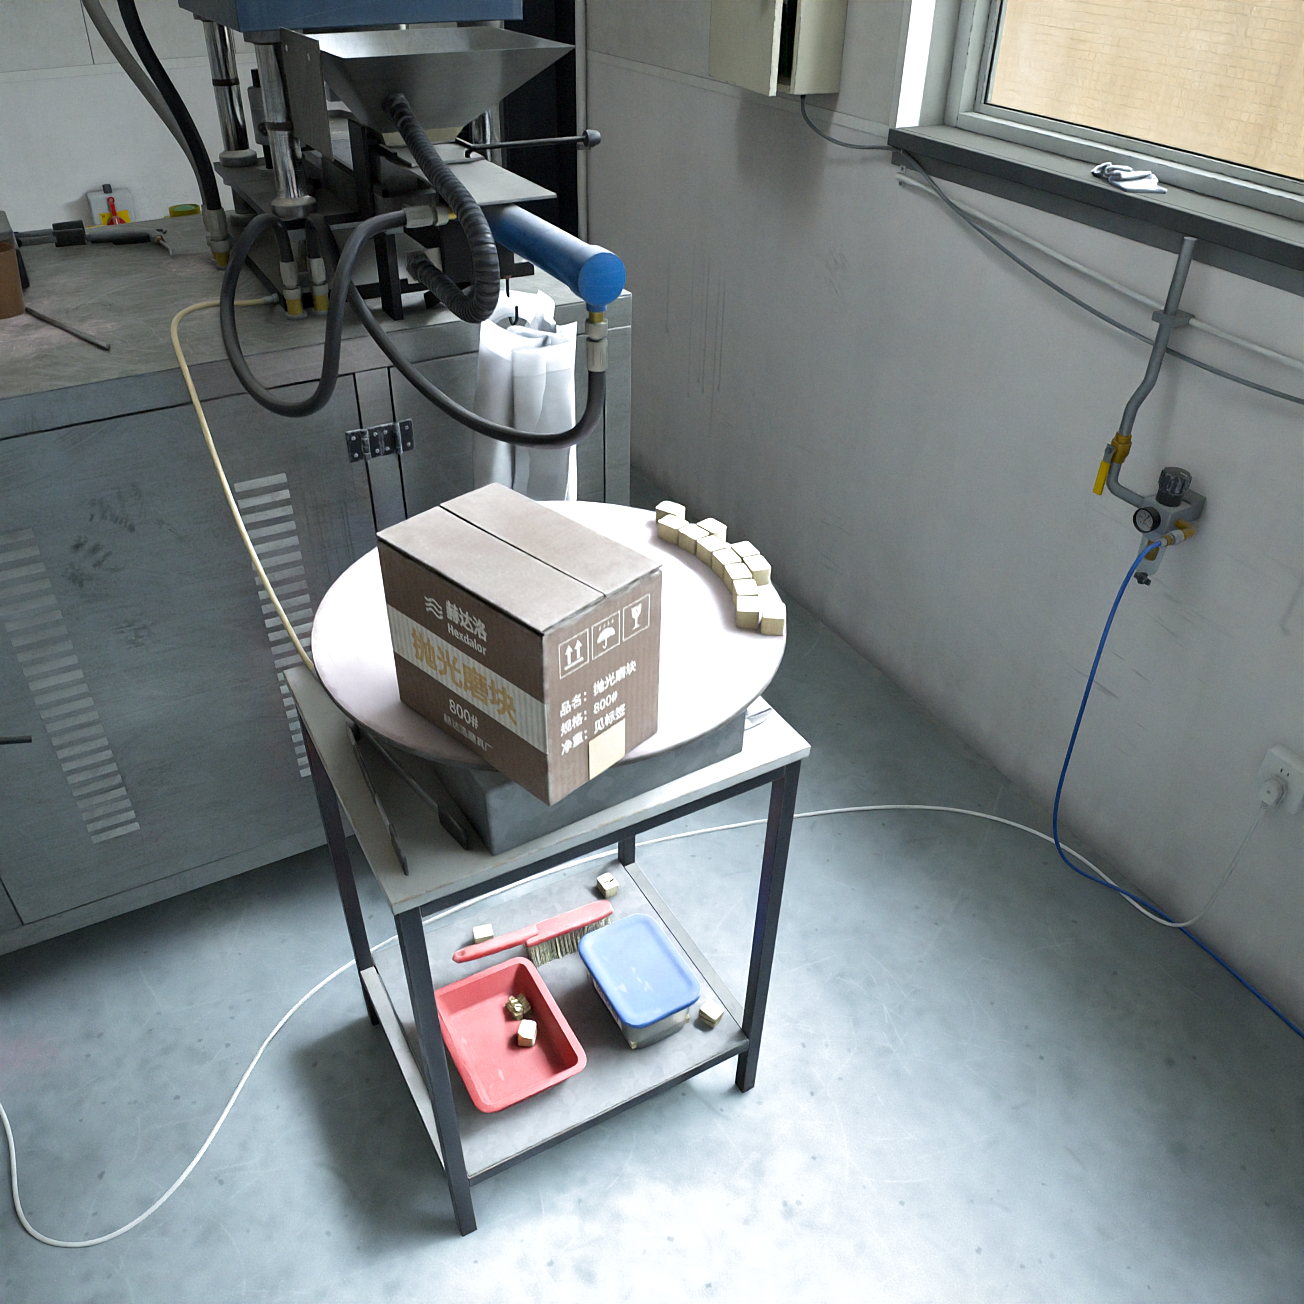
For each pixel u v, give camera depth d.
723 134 2.680
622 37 2.962
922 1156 1.681
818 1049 1.839
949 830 2.281
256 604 1.666
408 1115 1.718
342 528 1.672
